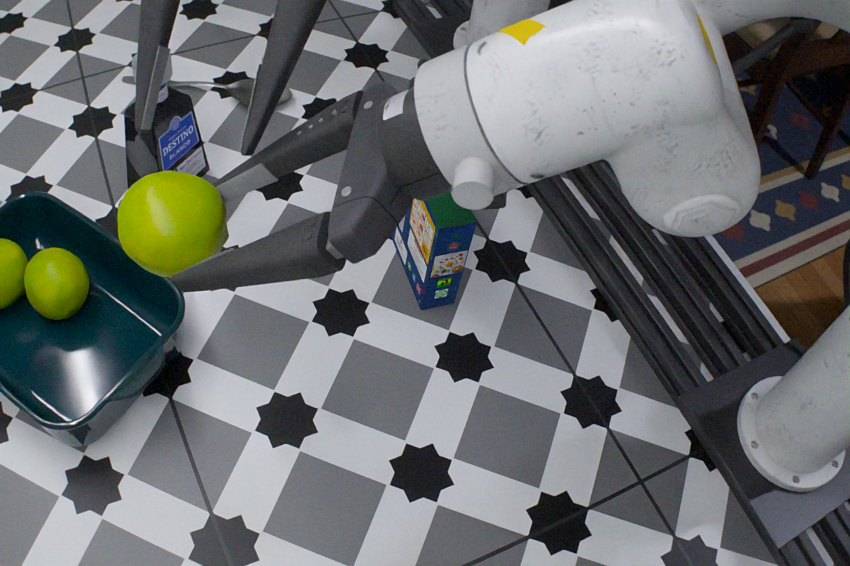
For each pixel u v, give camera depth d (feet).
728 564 2.201
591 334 2.645
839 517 2.239
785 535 2.150
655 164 1.147
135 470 2.141
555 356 2.574
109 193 2.731
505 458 2.333
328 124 1.463
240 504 2.134
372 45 3.424
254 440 2.257
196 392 2.320
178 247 1.463
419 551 2.127
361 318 2.561
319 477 2.218
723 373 2.540
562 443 2.387
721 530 2.267
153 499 2.099
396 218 1.268
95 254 2.447
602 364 2.579
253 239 2.693
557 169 1.175
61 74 3.089
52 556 1.943
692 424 2.455
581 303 2.718
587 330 2.653
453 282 2.533
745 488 2.232
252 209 2.771
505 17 3.023
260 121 1.484
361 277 2.658
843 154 7.205
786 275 6.098
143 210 1.448
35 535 1.968
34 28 3.266
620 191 2.934
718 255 2.812
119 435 2.196
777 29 5.541
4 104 2.945
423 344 2.534
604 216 2.931
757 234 6.302
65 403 2.201
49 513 2.015
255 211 2.768
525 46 1.088
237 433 2.262
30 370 2.244
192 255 1.487
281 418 2.312
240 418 2.292
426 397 2.422
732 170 1.171
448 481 2.265
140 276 2.352
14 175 2.724
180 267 1.495
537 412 2.441
